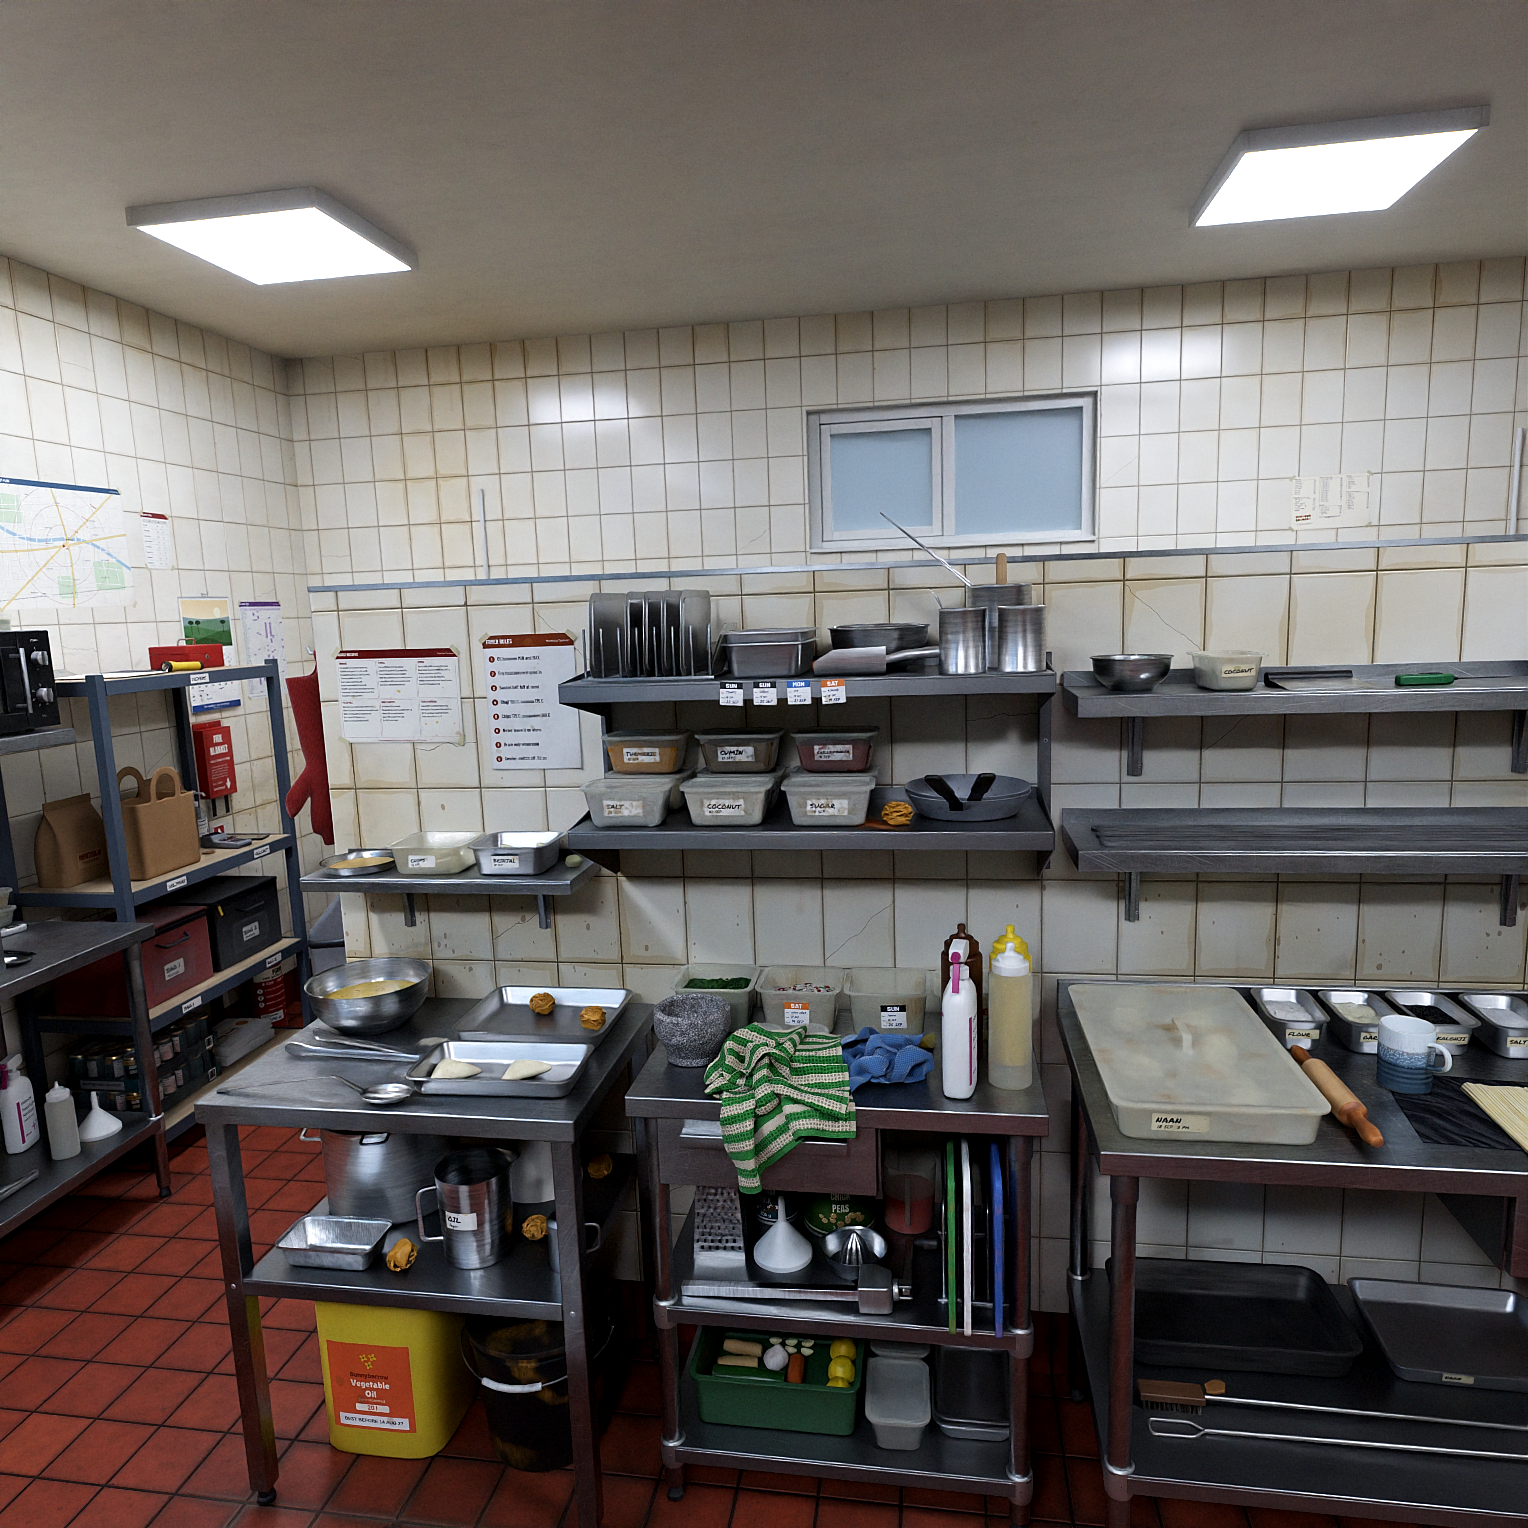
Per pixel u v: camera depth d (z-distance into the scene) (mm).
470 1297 1928
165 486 4076
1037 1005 2236
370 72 2327
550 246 3473
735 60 2334
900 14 2175
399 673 2356
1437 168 2960
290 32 2158
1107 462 4321
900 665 2012
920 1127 1825
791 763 2242
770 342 4468
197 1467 2195
